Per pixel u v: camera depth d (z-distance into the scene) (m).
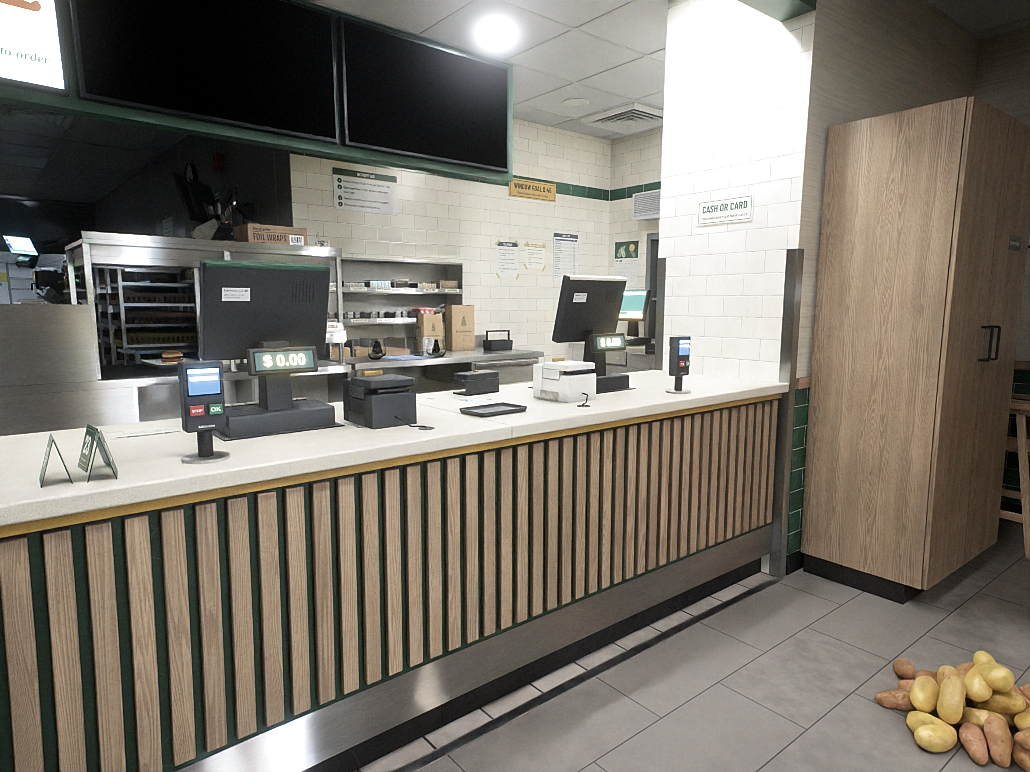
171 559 1.381
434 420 1.984
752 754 1.863
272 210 4.477
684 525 2.558
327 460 1.549
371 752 1.820
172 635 1.399
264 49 3.115
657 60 4.026
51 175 7.982
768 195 2.919
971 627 2.606
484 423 1.936
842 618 2.656
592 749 1.874
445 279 4.986
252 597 1.516
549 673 2.246
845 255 2.837
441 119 3.753
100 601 1.309
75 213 10.064
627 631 2.496
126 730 1.382
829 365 2.926
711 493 2.656
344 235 4.445
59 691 1.284
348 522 1.630
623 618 2.395
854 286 2.818
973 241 2.632
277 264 1.794
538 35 3.656
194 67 2.939
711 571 2.738
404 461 1.719
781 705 2.086
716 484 2.672
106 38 2.732
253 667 1.517
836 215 2.853
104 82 2.740
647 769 1.799
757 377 3.029
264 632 1.525
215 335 1.750
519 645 2.072
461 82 3.814
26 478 1.345
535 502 2.033
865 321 2.796
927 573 2.701
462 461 1.859
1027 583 3.019
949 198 2.533
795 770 1.806
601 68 4.163
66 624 1.278
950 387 2.650
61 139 6.173
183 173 6.127
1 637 1.233
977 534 3.060
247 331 1.798
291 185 4.189
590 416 2.114
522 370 4.658
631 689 2.158
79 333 2.895
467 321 4.753
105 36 2.729
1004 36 3.751
